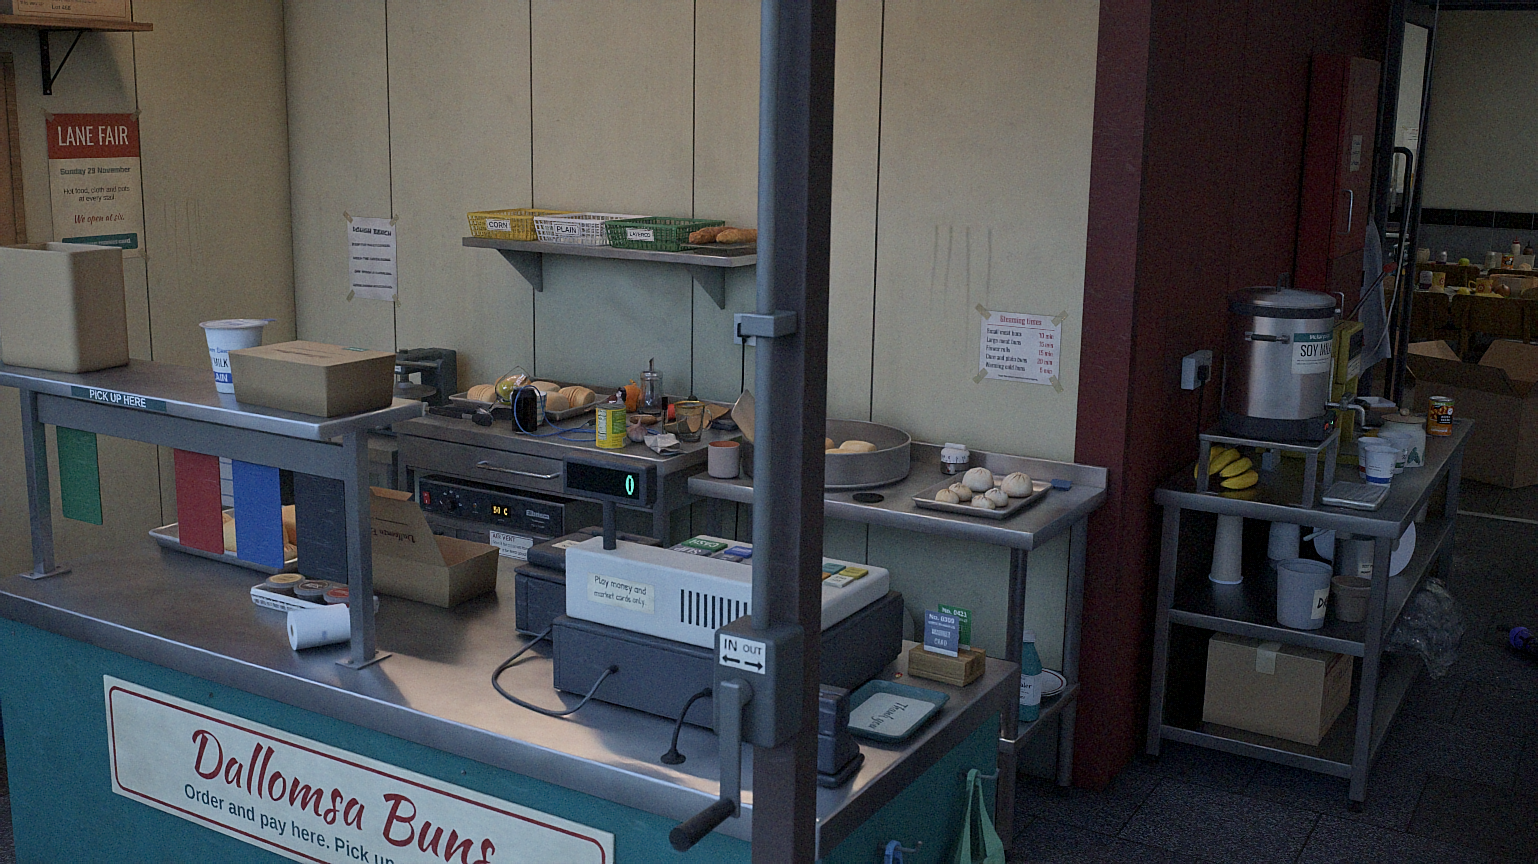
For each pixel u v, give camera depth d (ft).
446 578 8.026
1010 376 12.612
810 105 4.605
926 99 12.600
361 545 7.150
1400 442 13.414
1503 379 23.144
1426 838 12.058
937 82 12.526
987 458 12.744
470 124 15.105
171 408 7.248
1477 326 26.200
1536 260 34.663
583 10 14.198
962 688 7.090
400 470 13.810
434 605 8.123
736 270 13.805
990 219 12.486
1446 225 35.507
